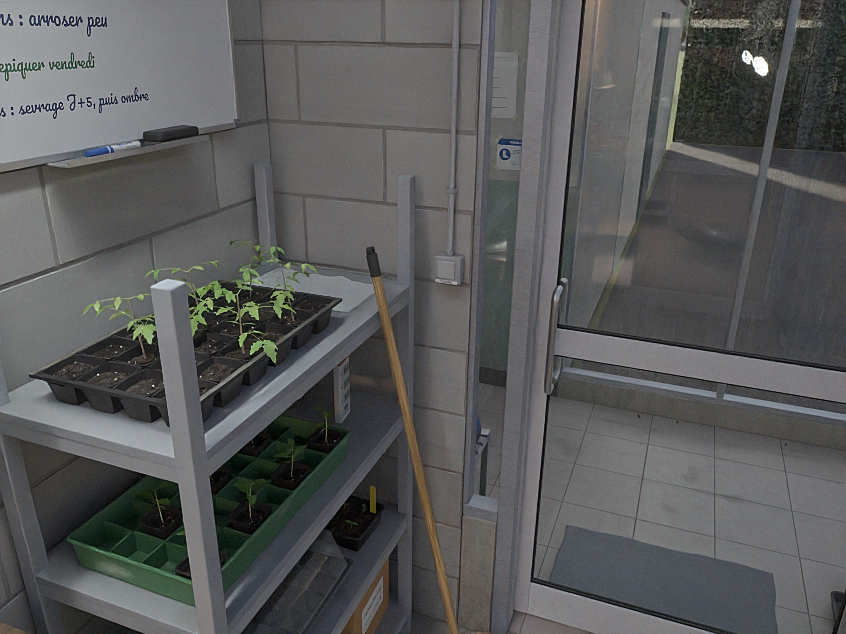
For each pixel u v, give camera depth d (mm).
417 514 2208
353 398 1983
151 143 1464
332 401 1965
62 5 1250
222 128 1714
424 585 2302
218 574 1163
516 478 2043
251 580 1321
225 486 1510
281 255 2055
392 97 1764
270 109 1902
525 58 3241
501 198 3515
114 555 1280
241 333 1280
